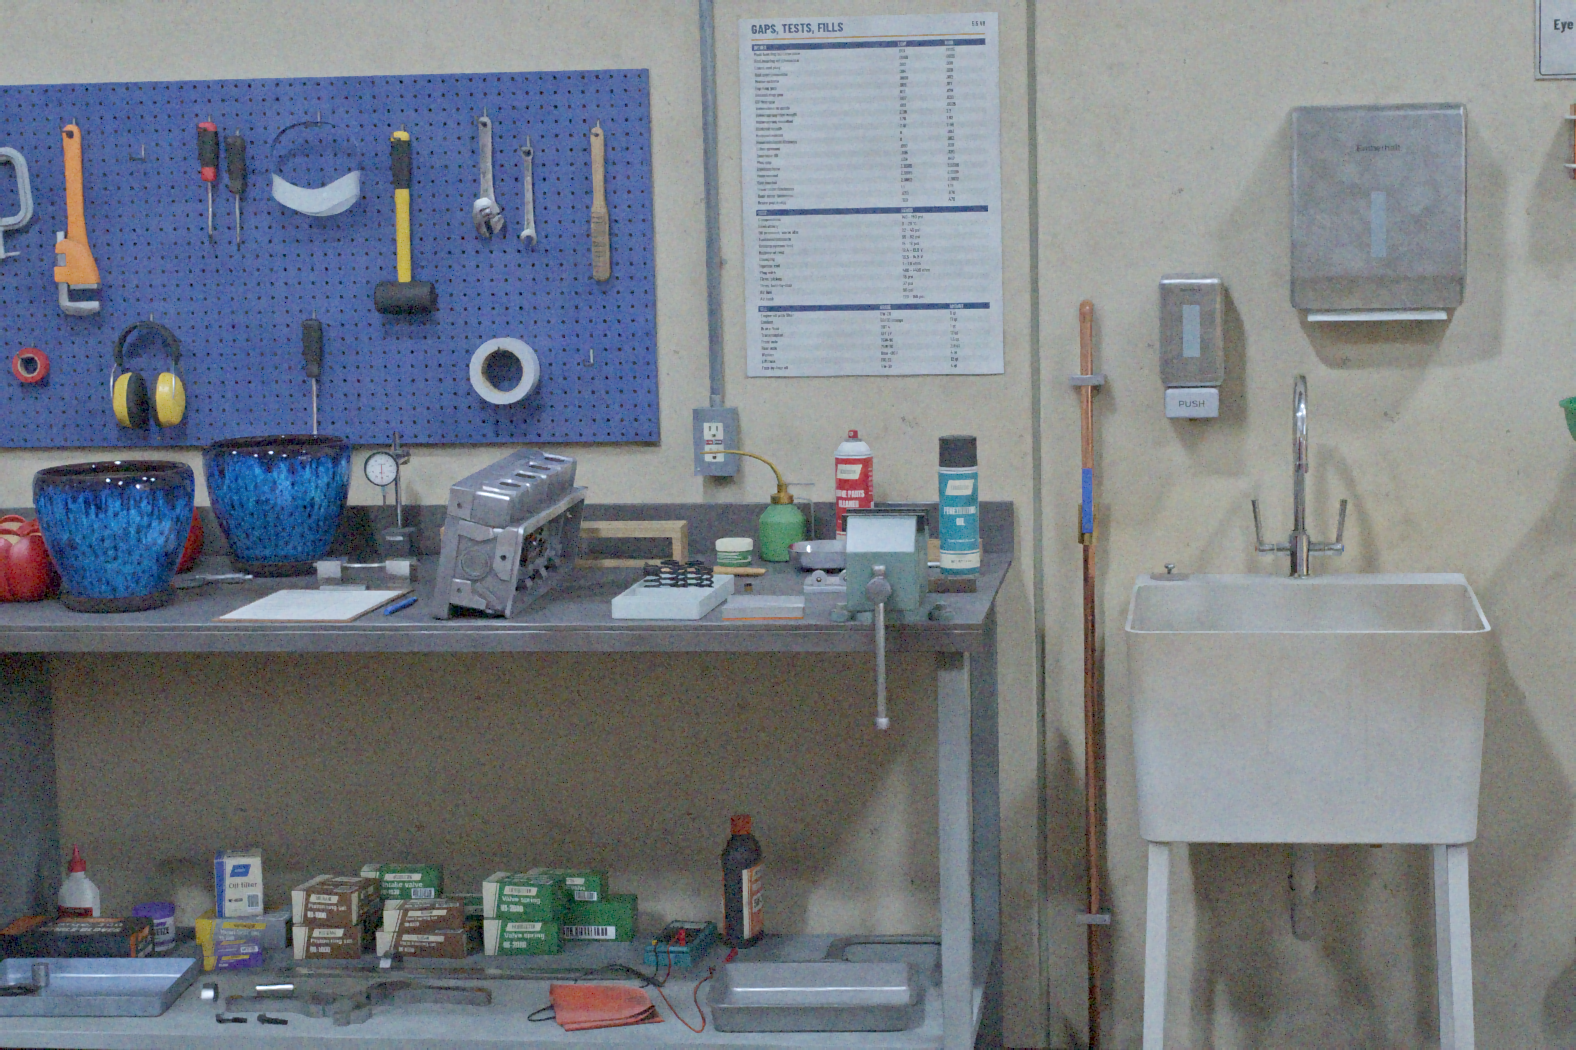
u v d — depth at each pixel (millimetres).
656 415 5635
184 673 5845
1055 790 5653
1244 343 5501
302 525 5467
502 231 5628
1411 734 4942
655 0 5560
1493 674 5520
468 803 5805
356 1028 5180
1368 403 5486
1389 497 5503
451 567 4977
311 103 5644
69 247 5698
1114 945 5676
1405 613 5386
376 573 5509
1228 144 5459
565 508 5287
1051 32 5474
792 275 5589
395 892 5712
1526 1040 5598
